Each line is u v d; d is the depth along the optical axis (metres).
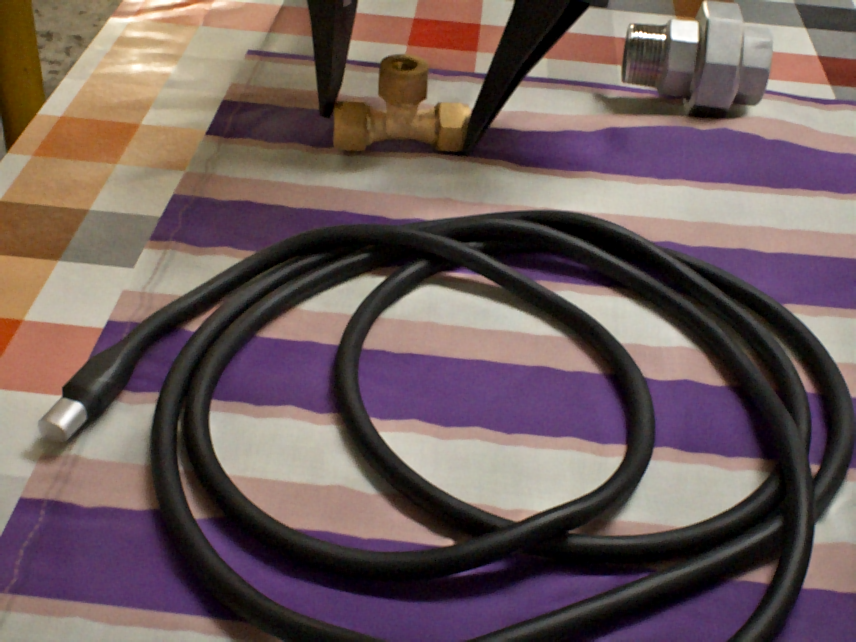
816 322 0.400
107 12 2.648
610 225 0.414
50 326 0.373
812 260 0.430
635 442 0.335
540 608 0.294
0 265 0.398
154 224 0.424
